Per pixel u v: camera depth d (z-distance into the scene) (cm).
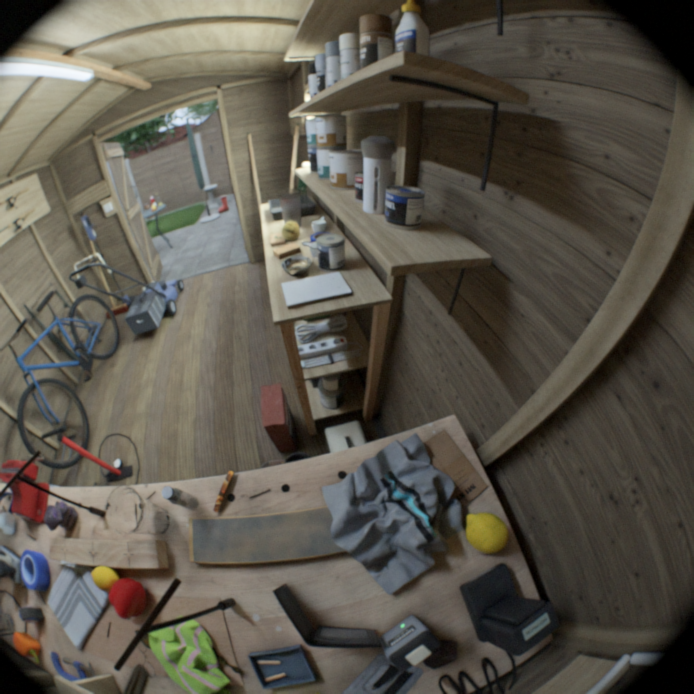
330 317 140.2
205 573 35.0
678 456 11.0
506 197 33.7
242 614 30.0
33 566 21.8
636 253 13.7
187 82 124.2
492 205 37.5
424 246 39.0
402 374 103.2
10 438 82.5
